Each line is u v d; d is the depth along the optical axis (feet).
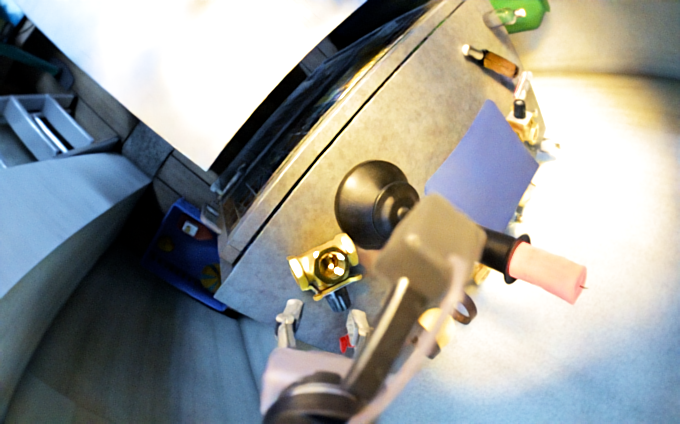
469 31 1.398
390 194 1.114
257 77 1.096
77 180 1.532
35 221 0.818
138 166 3.174
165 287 3.291
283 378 0.312
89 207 1.461
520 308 1.506
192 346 2.656
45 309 0.958
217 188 1.958
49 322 1.111
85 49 0.683
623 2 0.869
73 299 1.617
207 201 3.759
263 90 1.123
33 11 0.403
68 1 0.523
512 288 1.642
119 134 2.934
